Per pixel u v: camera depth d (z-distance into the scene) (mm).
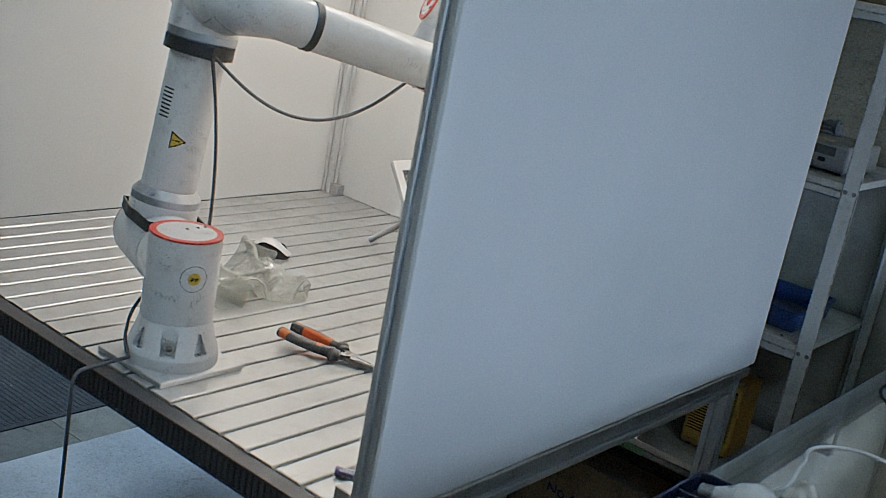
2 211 2414
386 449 1488
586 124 1608
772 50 1995
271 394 1837
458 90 1364
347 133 3088
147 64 2573
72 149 2495
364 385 1937
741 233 2147
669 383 2114
